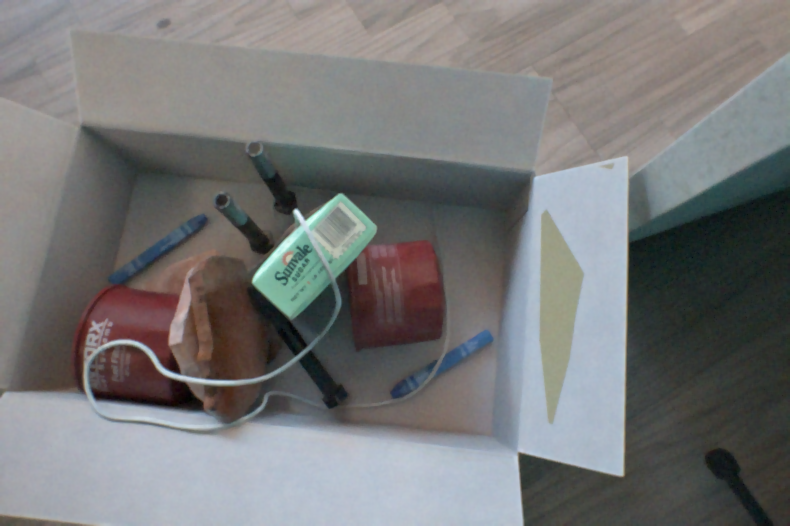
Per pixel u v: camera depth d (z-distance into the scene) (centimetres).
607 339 34.7
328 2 58.9
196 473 35.4
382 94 41.3
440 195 50.9
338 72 40.9
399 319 41.7
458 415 48.3
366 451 37.3
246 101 42.2
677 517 46.6
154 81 42.1
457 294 50.9
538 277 40.1
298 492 34.9
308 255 34.2
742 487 42.0
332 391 46.5
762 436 48.2
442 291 42.2
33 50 57.5
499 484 36.1
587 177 38.9
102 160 47.6
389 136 42.5
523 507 46.8
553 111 55.8
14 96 56.3
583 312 36.5
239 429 37.9
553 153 54.6
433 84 40.7
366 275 41.7
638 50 57.4
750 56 57.2
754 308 50.9
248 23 58.3
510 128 41.5
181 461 35.9
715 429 48.3
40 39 57.9
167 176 53.8
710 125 29.2
